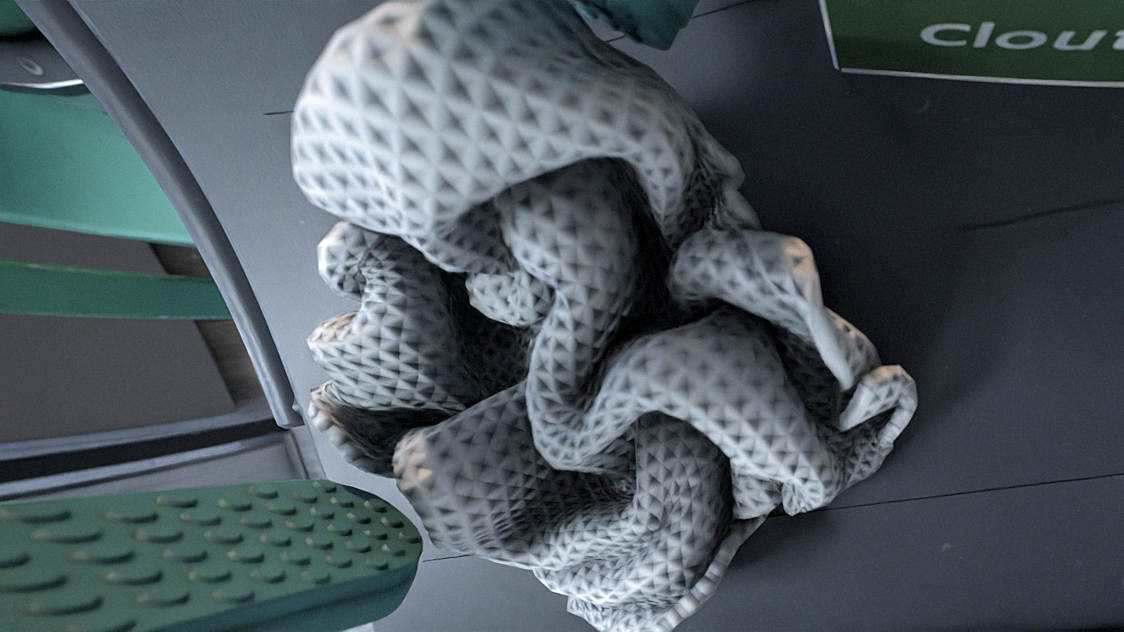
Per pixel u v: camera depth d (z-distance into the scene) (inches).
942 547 4.95
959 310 4.56
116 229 16.34
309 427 5.59
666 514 4.33
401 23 2.74
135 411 46.09
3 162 16.25
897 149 4.40
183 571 3.26
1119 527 4.71
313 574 3.52
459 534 4.21
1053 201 4.32
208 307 22.28
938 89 4.28
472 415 4.26
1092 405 4.56
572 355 3.67
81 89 13.99
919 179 4.41
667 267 4.38
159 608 3.07
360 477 5.62
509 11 2.98
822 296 4.68
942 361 4.65
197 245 7.12
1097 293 4.40
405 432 4.47
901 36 3.59
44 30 6.82
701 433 4.35
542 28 3.08
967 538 4.91
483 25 2.86
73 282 19.90
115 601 3.05
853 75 4.34
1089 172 4.25
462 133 2.87
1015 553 4.88
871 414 4.01
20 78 13.97
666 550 4.19
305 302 5.33
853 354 3.65
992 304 4.52
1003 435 4.70
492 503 4.28
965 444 4.76
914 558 5.01
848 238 4.57
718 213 3.76
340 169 3.15
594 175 3.52
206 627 3.14
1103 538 4.75
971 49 3.68
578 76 3.05
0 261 19.16
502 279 4.24
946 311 4.57
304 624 3.54
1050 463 4.69
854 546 5.06
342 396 4.26
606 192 3.60
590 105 2.97
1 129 16.08
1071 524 4.76
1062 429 4.63
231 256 7.13
